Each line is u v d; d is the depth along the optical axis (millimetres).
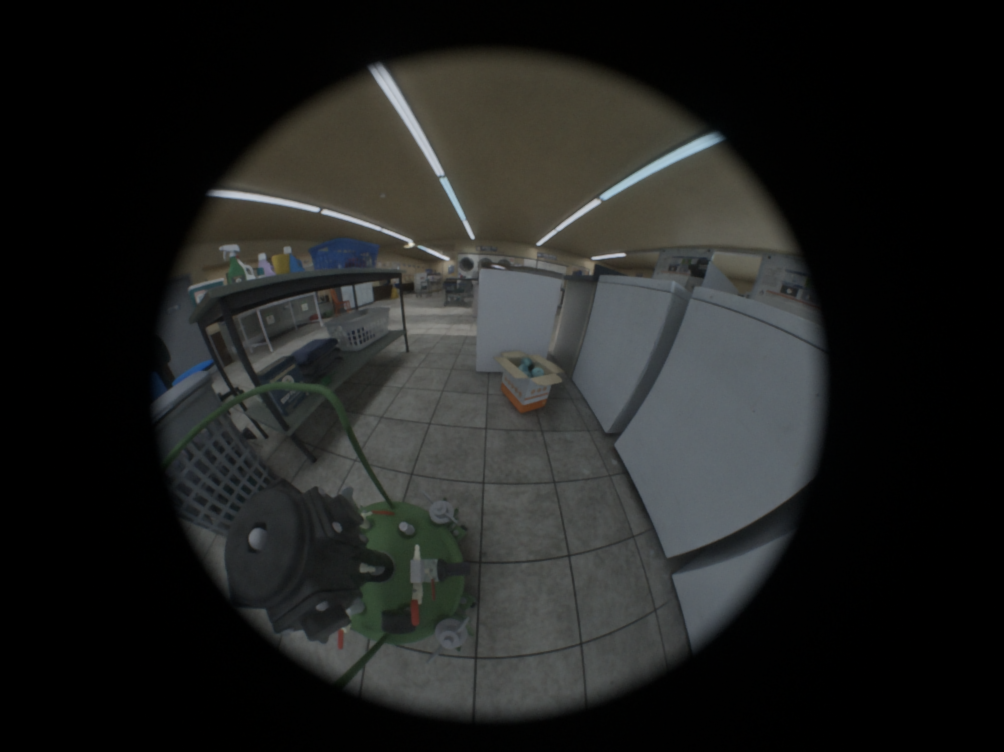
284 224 1253
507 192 2070
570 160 970
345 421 153
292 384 128
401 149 815
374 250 1071
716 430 267
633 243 2797
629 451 681
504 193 2117
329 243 668
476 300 3148
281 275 303
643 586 230
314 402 608
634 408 778
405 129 533
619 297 775
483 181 1746
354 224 2669
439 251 8309
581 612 221
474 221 3730
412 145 792
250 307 389
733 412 215
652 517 425
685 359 411
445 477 667
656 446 520
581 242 4167
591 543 425
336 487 511
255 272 1282
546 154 965
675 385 460
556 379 918
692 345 376
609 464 733
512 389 1099
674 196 742
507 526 509
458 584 162
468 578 343
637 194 1106
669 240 1799
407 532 210
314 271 451
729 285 316
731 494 158
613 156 666
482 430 919
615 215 1929
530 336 1314
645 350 620
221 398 508
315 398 632
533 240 5161
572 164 1032
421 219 3339
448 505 269
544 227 3648
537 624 211
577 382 1314
